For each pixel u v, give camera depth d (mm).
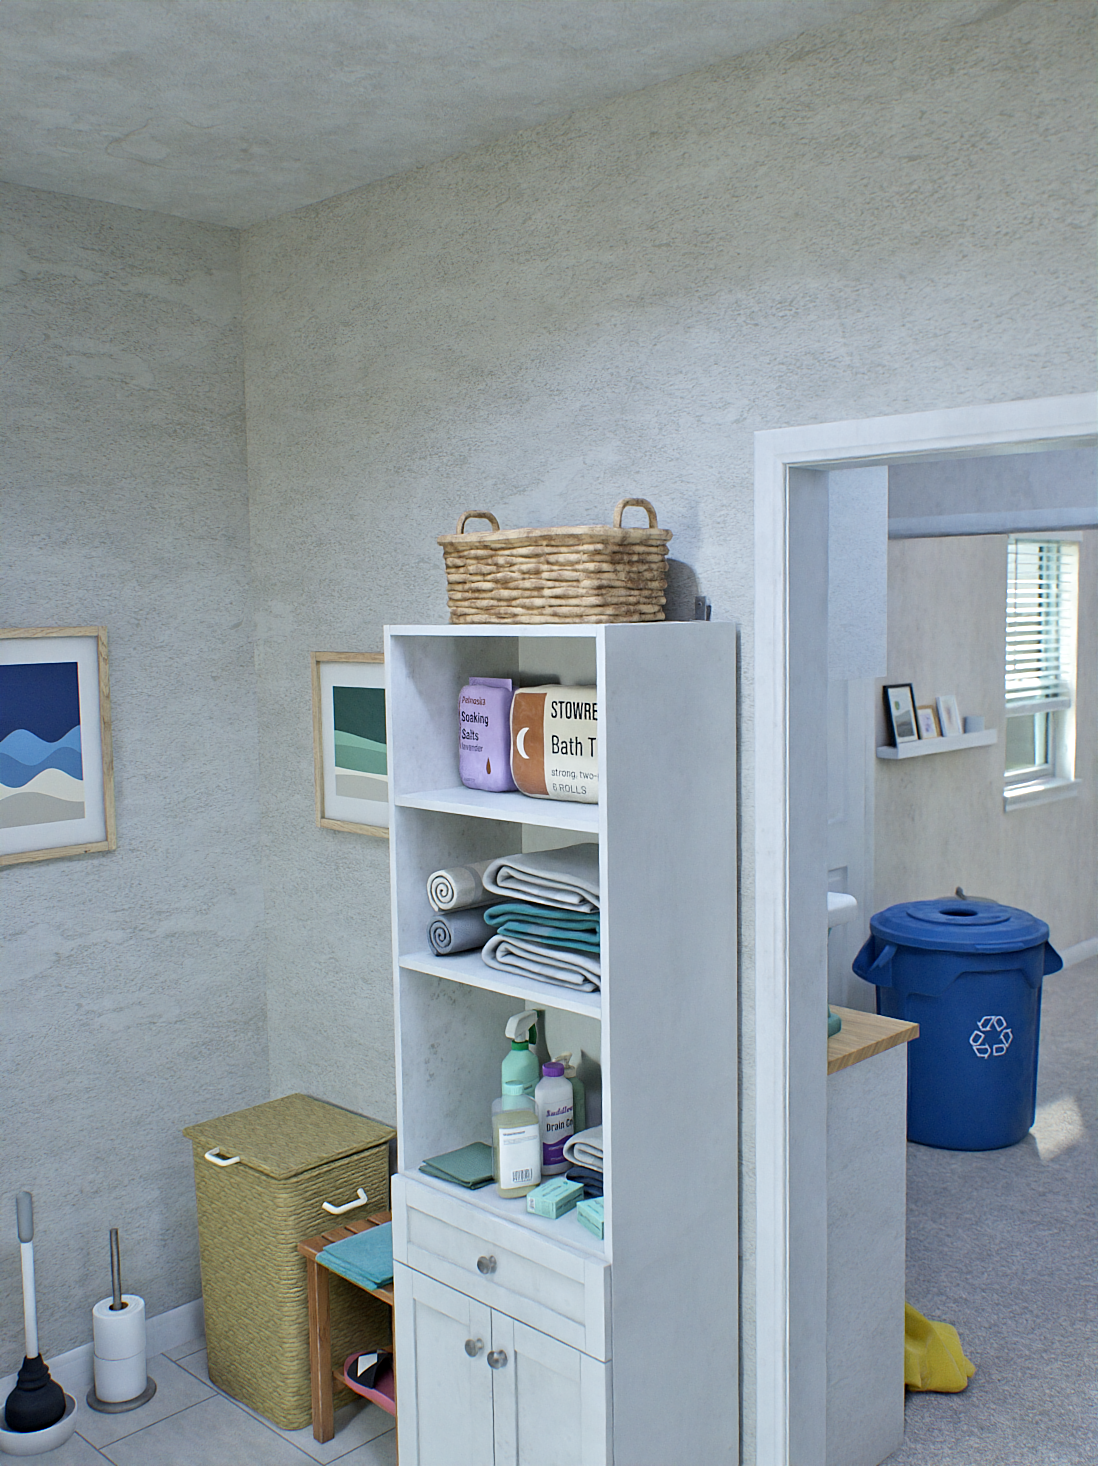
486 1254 2575
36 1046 3246
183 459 3428
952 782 6126
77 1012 3313
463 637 2779
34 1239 3269
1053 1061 5585
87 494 3259
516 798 2610
